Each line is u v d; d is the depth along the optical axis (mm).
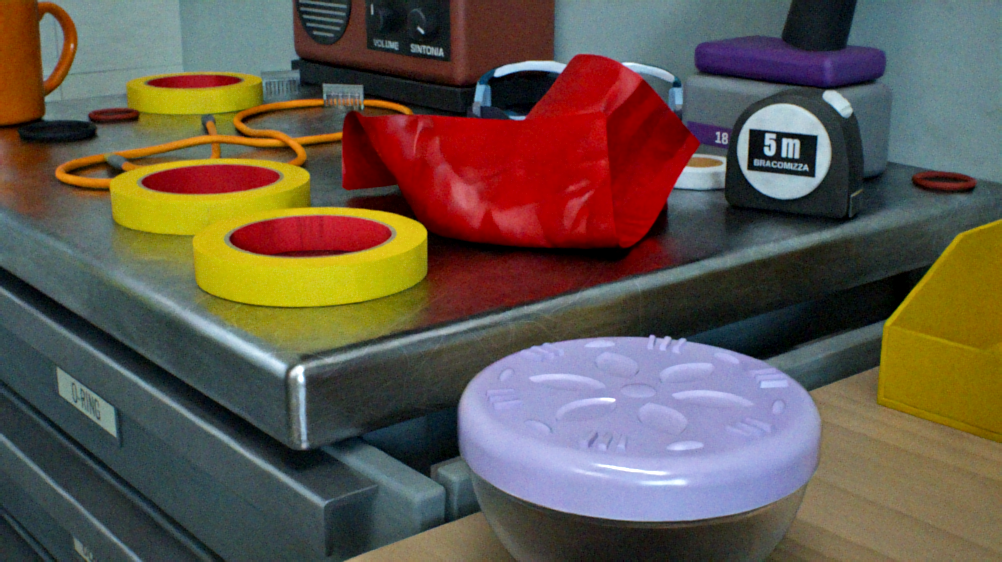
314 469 541
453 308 584
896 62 877
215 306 587
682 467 388
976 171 846
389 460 540
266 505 551
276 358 530
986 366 566
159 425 625
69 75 1606
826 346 662
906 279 818
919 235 768
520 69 985
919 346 588
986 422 571
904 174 846
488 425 416
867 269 743
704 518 391
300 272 581
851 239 727
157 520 720
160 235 701
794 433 410
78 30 1600
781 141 735
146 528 713
